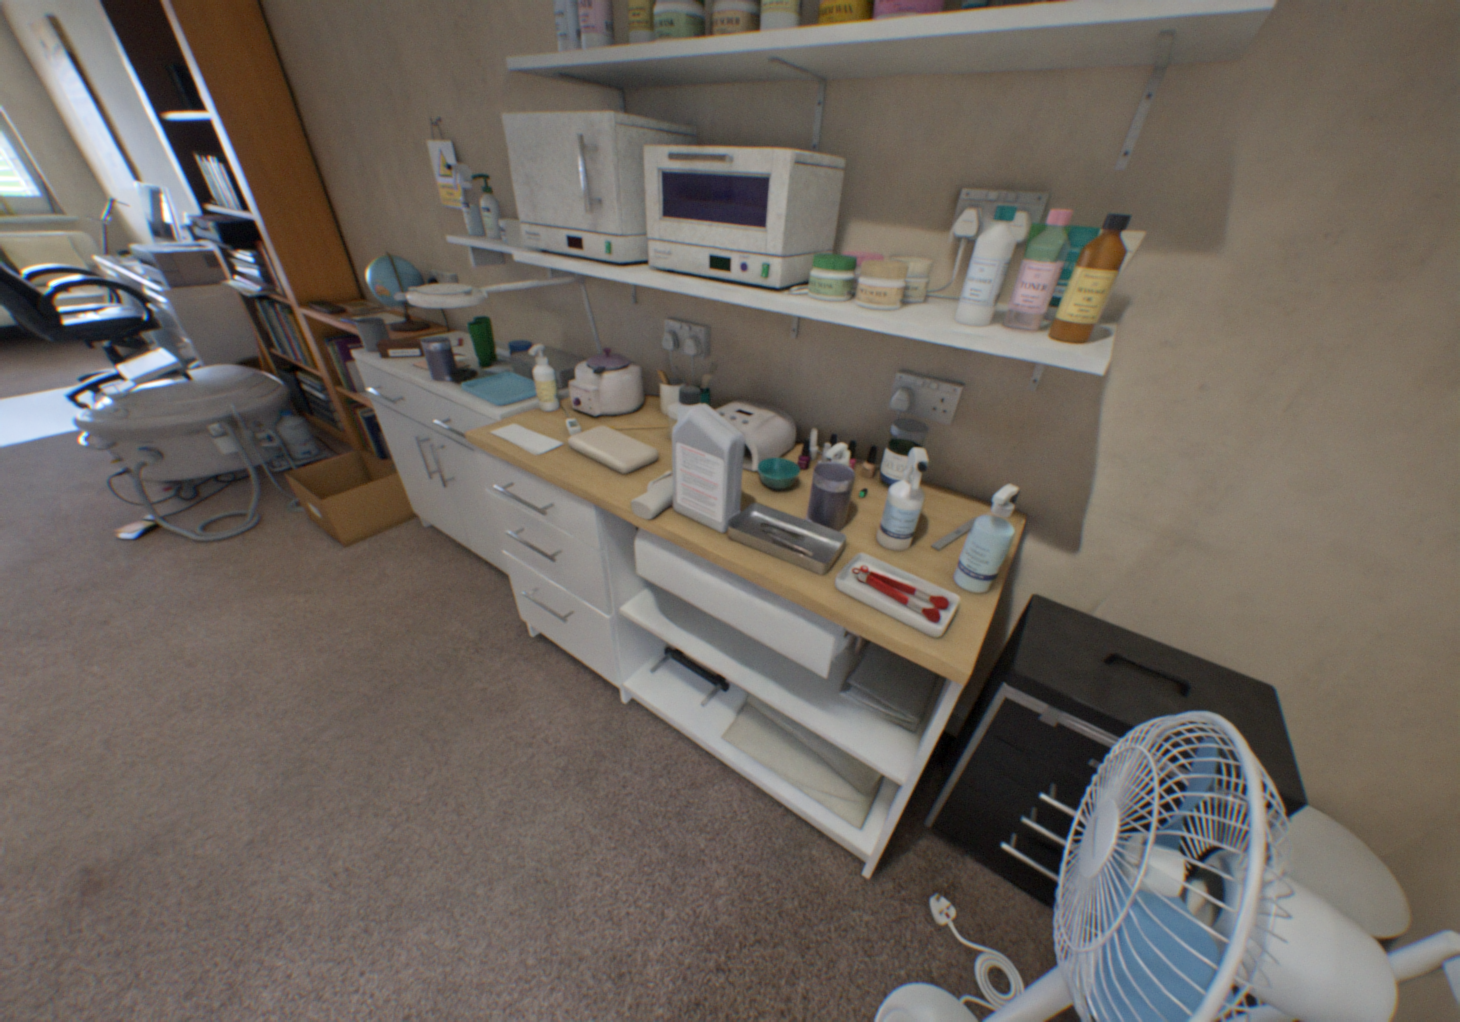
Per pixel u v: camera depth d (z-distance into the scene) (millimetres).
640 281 1053
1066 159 838
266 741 1405
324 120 2020
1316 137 687
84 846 1173
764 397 1399
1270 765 791
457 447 1669
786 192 842
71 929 1049
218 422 2230
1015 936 1123
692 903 1143
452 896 1130
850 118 987
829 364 1244
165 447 2178
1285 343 789
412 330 2041
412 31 1540
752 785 1374
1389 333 726
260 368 2982
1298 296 760
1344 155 681
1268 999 406
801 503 1097
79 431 2849
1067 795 979
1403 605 845
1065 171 845
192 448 2225
